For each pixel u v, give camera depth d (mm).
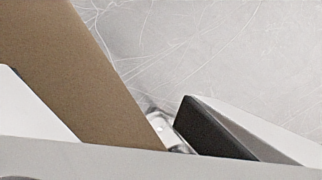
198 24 259
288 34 294
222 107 144
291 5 281
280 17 283
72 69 137
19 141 53
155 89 271
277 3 276
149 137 134
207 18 259
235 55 284
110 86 140
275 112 332
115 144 125
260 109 323
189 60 270
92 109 130
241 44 281
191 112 144
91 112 129
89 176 51
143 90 268
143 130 135
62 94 130
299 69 317
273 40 291
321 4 292
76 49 143
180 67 270
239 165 63
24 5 146
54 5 154
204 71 280
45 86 130
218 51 276
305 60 315
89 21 229
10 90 111
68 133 97
